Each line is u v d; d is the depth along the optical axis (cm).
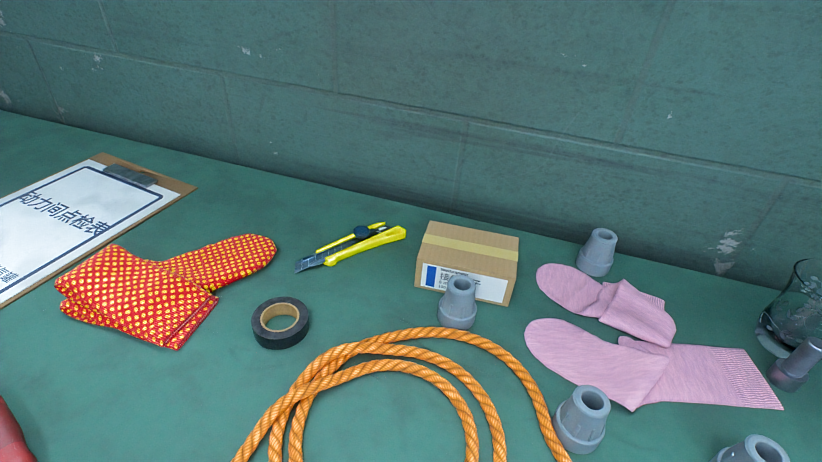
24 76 85.6
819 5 44.8
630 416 45.0
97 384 44.5
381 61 62.1
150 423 41.7
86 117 86.8
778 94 50.1
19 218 63.1
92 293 48.6
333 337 50.6
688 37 49.7
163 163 77.5
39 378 44.6
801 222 57.2
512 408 45.0
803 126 51.2
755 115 52.0
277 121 73.4
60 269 56.0
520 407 45.1
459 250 56.0
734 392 47.6
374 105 66.3
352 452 40.7
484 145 64.6
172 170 75.9
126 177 71.7
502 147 63.9
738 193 57.6
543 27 53.5
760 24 47.1
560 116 58.9
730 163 55.8
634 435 43.5
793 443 43.7
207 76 72.5
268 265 59.1
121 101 81.5
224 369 46.6
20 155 76.9
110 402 43.1
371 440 41.6
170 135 82.7
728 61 49.8
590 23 51.8
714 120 53.6
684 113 54.2
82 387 44.1
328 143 72.8
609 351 50.6
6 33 80.6
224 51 68.9
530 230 70.5
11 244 58.9
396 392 45.6
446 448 41.4
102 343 48.2
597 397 40.6
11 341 47.8
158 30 70.4
